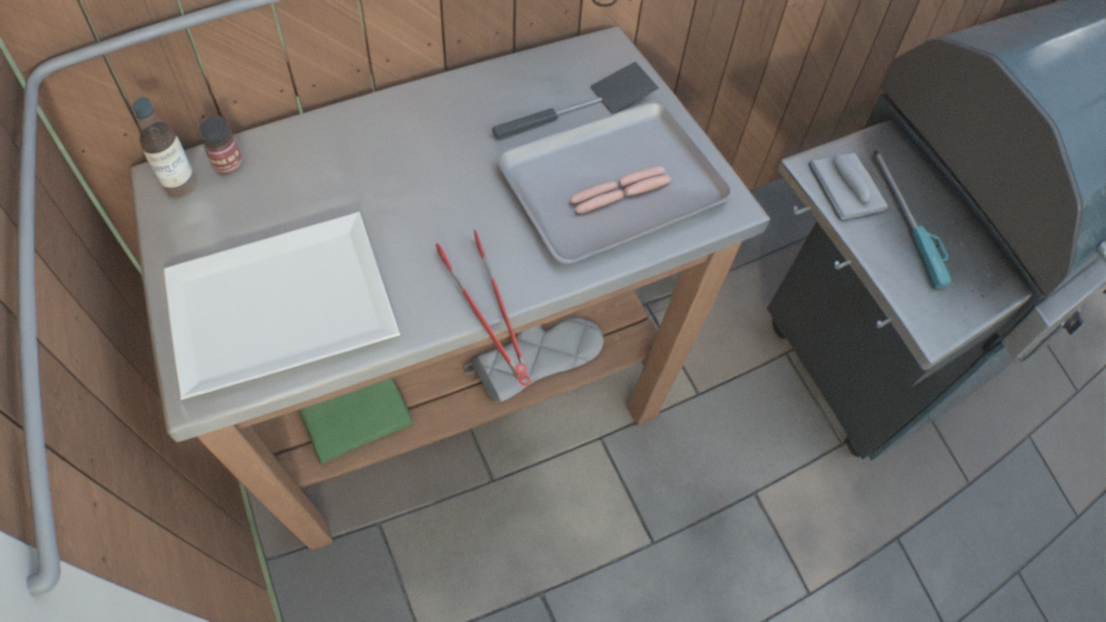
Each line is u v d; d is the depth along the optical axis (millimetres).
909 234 1125
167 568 1018
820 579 1583
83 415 932
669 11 1527
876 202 1151
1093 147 938
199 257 1145
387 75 1381
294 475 1518
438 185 1221
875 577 1566
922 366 1001
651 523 1710
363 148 1276
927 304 1042
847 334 1631
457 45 1388
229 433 1070
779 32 1722
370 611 1600
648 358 1653
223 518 1472
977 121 1086
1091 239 958
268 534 1716
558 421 1888
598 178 1220
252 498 1774
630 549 1673
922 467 1732
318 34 1250
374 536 1714
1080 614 1408
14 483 664
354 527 1728
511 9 1368
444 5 1304
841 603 1537
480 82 1369
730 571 1620
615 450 1833
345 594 1625
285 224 1180
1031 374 1862
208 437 1057
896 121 1290
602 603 1596
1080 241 943
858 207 1146
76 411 912
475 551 1687
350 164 1254
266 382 1012
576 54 1412
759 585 1591
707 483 1764
